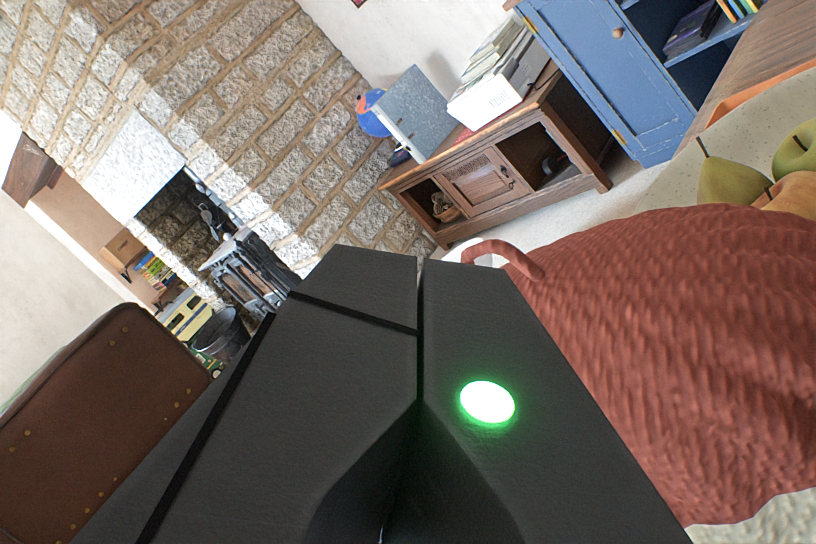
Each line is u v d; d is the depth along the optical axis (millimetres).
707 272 334
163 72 3286
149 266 5327
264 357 66
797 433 294
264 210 3472
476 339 73
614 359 332
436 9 3277
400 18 3425
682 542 59
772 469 302
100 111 3663
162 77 3279
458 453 63
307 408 63
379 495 70
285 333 69
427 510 69
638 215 411
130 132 3633
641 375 321
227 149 3380
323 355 68
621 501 61
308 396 64
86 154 4113
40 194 5242
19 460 1147
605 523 59
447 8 3241
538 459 63
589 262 382
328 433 61
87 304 5521
